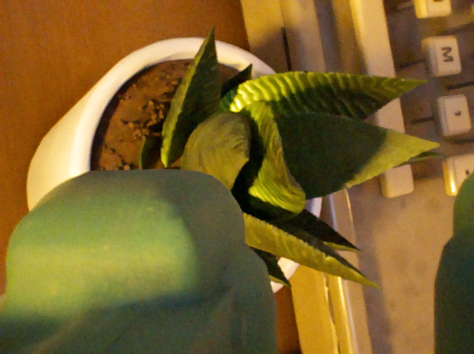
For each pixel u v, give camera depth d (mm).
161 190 61
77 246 58
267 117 165
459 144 304
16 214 250
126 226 58
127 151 203
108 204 60
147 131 201
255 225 171
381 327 279
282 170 146
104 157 202
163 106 207
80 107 207
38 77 256
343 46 279
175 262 57
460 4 309
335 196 264
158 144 207
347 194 268
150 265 57
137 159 204
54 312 58
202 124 190
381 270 281
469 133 307
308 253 162
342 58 278
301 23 262
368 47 266
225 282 62
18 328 57
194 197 62
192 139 189
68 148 202
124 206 59
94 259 58
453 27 306
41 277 58
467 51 309
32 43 256
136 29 274
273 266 199
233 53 220
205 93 197
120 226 58
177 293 57
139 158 199
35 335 56
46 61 258
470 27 289
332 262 158
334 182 190
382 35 269
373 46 266
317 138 193
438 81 300
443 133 275
